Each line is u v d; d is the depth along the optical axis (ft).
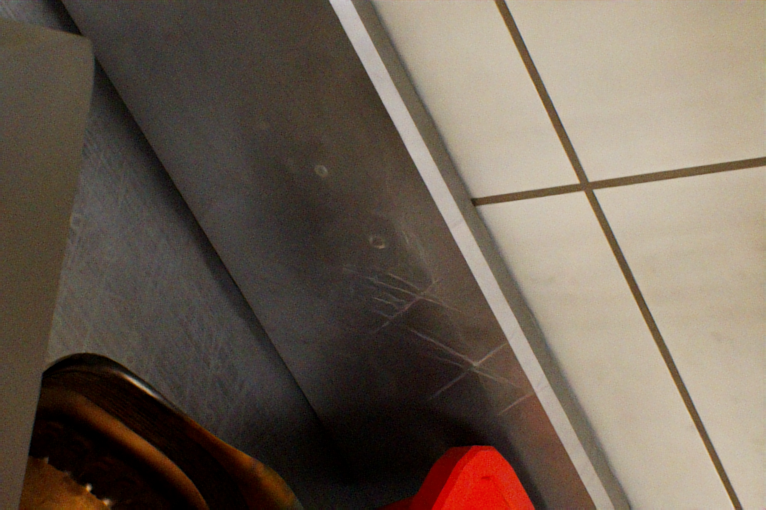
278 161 1.691
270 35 1.578
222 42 1.614
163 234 1.787
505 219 1.672
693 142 1.499
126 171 1.750
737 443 1.734
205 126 1.707
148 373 1.744
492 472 1.752
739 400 1.691
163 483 1.568
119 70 1.711
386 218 1.673
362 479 1.999
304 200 1.712
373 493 2.008
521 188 1.634
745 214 1.527
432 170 1.611
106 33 1.682
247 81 1.634
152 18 1.637
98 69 1.732
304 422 1.953
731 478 1.774
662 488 1.837
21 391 0.269
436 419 1.854
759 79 1.422
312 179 1.685
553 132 1.567
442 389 1.814
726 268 1.581
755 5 1.376
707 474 1.788
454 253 1.661
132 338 1.730
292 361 1.906
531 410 1.768
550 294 1.714
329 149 1.645
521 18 1.495
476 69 1.559
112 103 1.744
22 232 0.236
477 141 1.619
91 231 1.698
